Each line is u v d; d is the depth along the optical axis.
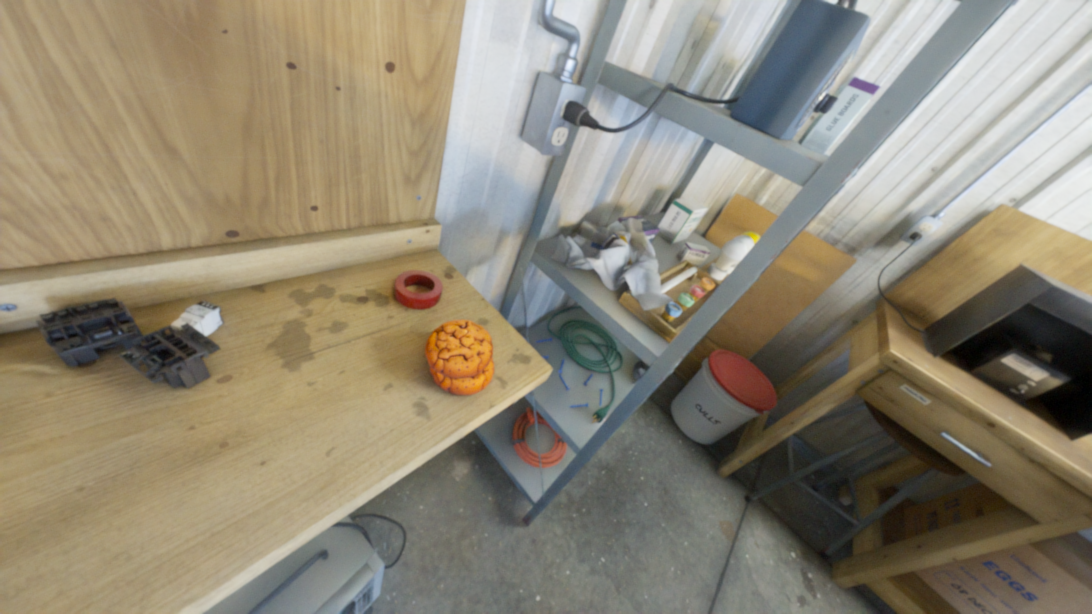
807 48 0.453
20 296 0.258
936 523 1.299
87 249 0.280
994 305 1.026
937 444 1.003
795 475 1.347
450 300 0.455
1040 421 0.975
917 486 1.168
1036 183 1.117
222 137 0.292
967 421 0.949
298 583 0.631
